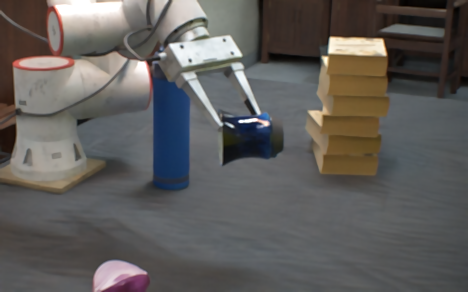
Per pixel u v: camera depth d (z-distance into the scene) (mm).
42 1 2841
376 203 1319
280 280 1048
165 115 1335
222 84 2182
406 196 1351
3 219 1248
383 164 1516
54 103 1365
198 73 1067
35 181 1384
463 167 1500
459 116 1860
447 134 1715
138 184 1405
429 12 4937
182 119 1342
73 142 1415
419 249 1144
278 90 2114
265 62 6358
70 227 1218
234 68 1103
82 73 1392
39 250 1137
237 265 1091
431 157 1559
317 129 1526
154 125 1359
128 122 1801
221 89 2123
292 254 1126
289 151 1594
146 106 1467
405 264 1096
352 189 1383
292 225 1228
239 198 1339
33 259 1108
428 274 1067
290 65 6298
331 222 1240
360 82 1395
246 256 1119
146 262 1100
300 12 6116
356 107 1411
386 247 1150
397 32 5165
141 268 1082
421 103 1980
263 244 1159
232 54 1103
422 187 1394
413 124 1792
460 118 1843
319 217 1259
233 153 1043
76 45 1140
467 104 1972
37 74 1343
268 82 2208
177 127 1341
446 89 5498
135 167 1495
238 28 5893
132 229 1211
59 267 1084
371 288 1027
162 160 1362
